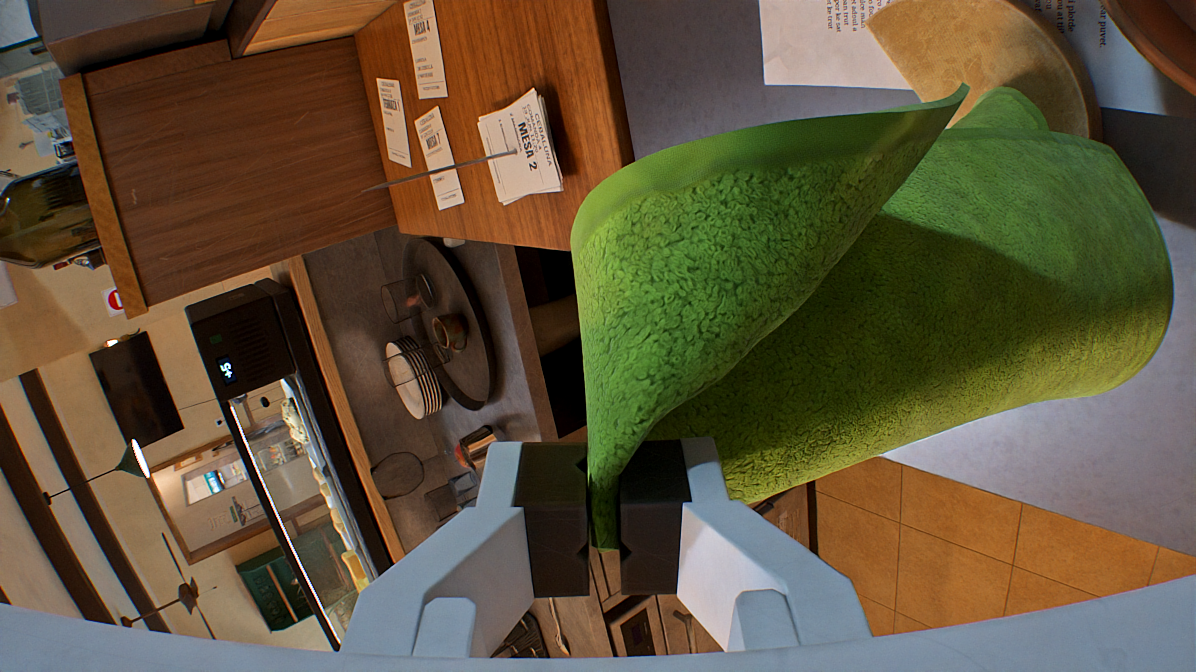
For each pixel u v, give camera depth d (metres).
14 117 0.777
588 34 0.487
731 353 0.091
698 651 1.673
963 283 0.141
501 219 0.700
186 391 5.508
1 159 1.056
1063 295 0.155
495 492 0.088
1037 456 0.330
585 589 0.093
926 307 0.134
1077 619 0.053
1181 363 0.252
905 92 0.323
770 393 0.118
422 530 1.736
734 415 0.115
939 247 0.145
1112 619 0.052
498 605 0.084
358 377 1.563
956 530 1.561
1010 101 0.210
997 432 0.347
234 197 0.813
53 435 4.080
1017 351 0.146
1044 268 0.153
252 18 0.622
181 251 0.782
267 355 1.405
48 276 2.857
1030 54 0.241
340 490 1.590
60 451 4.126
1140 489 0.284
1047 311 0.151
